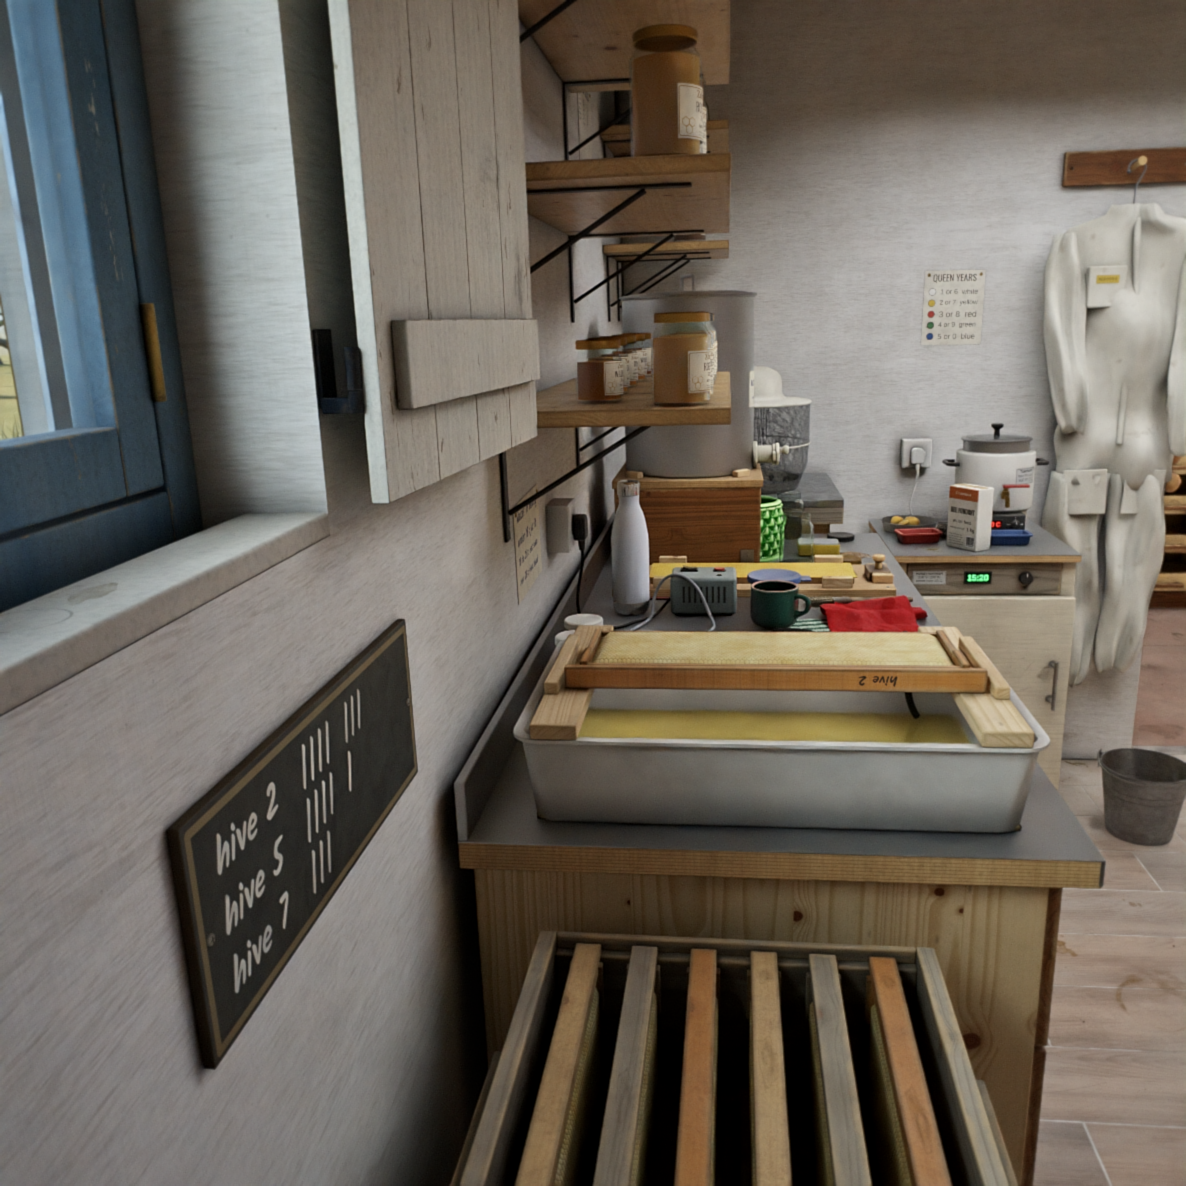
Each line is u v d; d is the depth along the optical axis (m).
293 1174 0.739
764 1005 0.971
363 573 0.884
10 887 0.447
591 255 2.372
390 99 0.787
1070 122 2.794
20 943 0.453
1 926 0.441
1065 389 2.804
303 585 0.759
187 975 0.594
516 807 1.192
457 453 0.958
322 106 0.792
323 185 0.795
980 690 1.144
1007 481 2.761
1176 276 2.780
